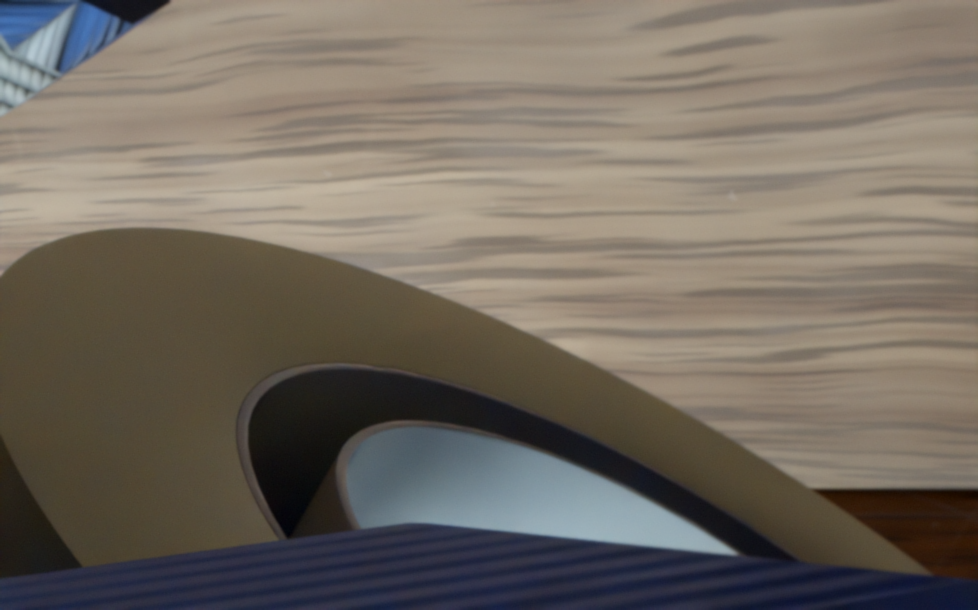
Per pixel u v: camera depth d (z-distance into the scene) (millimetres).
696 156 216
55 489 80
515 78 216
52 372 88
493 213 229
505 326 117
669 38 207
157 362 93
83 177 243
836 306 224
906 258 217
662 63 209
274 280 107
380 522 103
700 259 225
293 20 219
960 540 234
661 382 239
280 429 101
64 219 249
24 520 79
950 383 226
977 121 203
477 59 215
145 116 234
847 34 201
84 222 248
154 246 104
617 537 107
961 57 199
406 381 105
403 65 219
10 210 250
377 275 115
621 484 106
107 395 89
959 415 229
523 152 222
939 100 203
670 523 106
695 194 219
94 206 246
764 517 111
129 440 86
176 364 94
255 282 106
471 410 108
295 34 220
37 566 78
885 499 240
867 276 220
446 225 232
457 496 105
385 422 106
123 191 243
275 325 103
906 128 206
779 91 207
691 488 110
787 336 228
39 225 251
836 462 239
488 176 226
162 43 226
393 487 102
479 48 214
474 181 227
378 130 226
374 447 99
